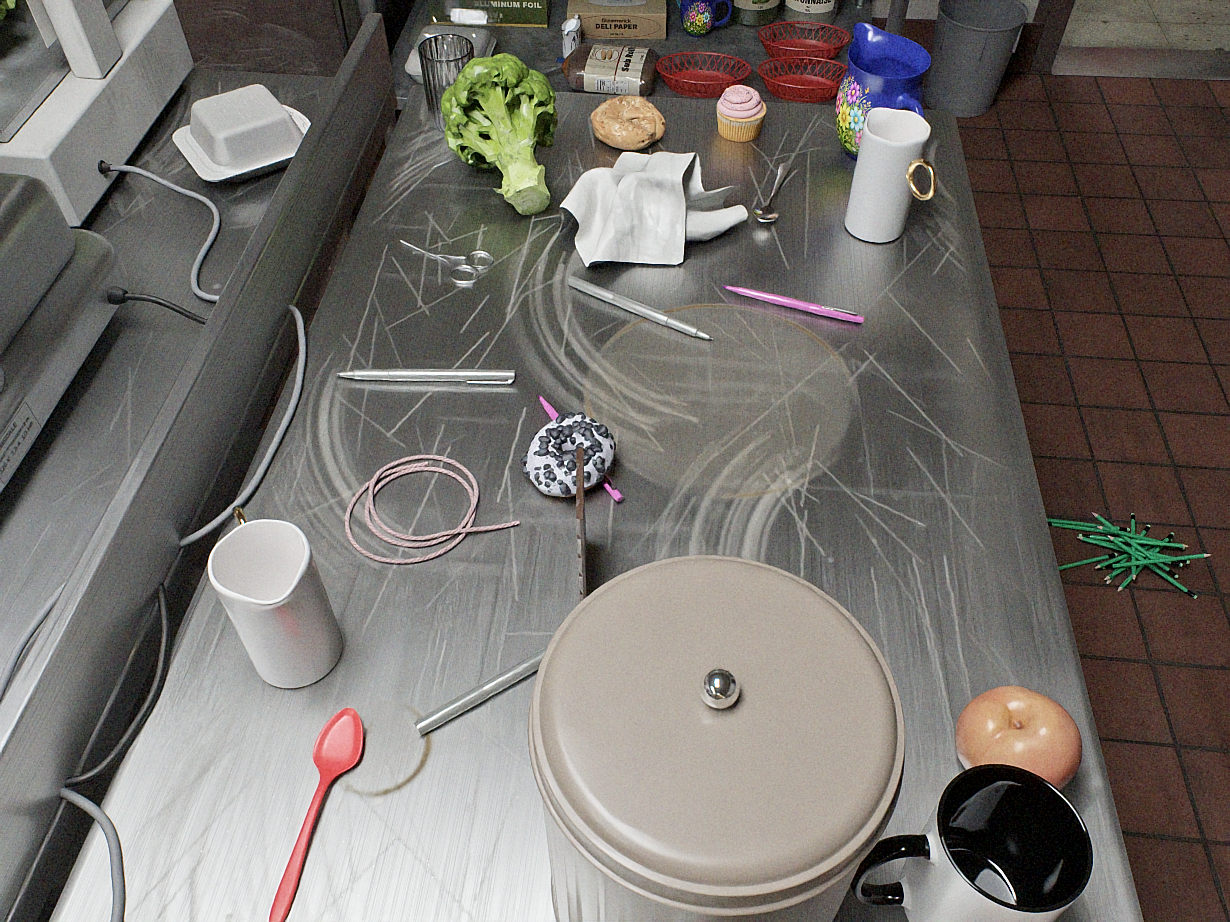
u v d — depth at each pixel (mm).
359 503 918
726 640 538
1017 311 2467
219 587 707
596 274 1130
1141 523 2050
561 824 498
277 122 1218
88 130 1157
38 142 1099
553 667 529
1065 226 2685
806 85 2715
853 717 510
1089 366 2343
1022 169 2855
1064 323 2439
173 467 860
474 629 833
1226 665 1844
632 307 1080
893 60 1244
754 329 1072
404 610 844
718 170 1262
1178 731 1760
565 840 519
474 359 1040
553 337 1063
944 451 961
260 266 1004
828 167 1266
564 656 532
